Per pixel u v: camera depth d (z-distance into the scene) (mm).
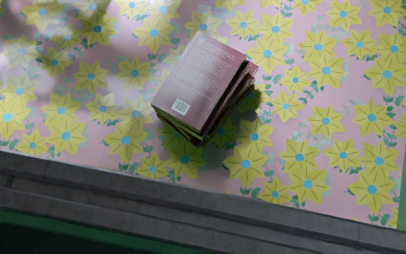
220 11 1422
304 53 1381
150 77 1373
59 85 1373
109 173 331
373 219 1256
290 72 1367
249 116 1336
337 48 1383
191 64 1260
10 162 335
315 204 1269
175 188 327
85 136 1332
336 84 1355
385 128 1318
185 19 1418
